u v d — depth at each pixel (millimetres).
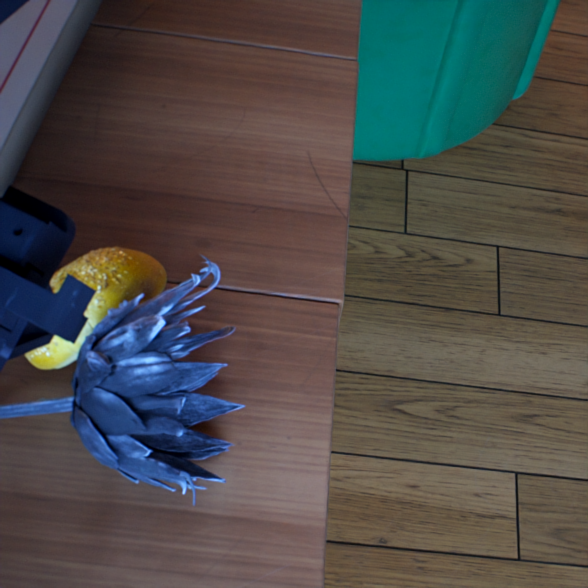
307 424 683
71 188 738
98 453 597
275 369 698
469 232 1820
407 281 1747
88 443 599
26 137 735
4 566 602
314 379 700
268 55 833
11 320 421
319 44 848
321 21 862
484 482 1596
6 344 424
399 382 1652
